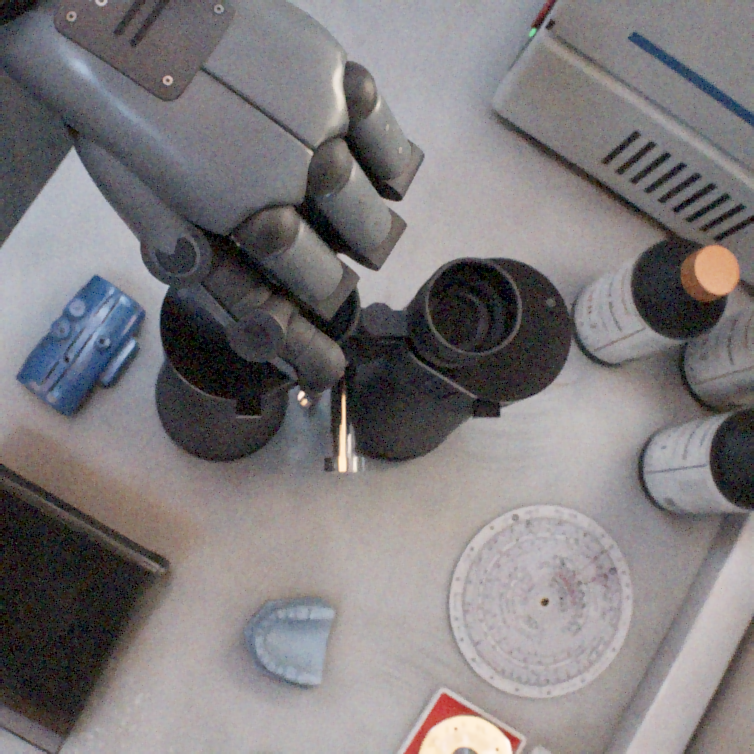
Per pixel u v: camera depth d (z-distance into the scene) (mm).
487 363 506
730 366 751
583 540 798
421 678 765
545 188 839
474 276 478
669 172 759
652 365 834
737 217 761
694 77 643
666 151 736
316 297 316
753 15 560
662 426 828
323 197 292
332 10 830
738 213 755
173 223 287
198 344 483
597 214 844
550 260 831
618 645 792
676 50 629
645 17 617
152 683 731
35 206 765
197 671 738
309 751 743
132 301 741
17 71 264
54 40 256
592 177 849
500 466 799
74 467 744
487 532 786
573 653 784
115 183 279
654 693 761
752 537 785
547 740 775
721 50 604
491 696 772
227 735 735
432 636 771
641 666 796
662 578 809
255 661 734
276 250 285
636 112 713
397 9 840
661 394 831
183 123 265
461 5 851
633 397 827
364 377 681
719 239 805
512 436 804
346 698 753
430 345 466
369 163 313
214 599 748
